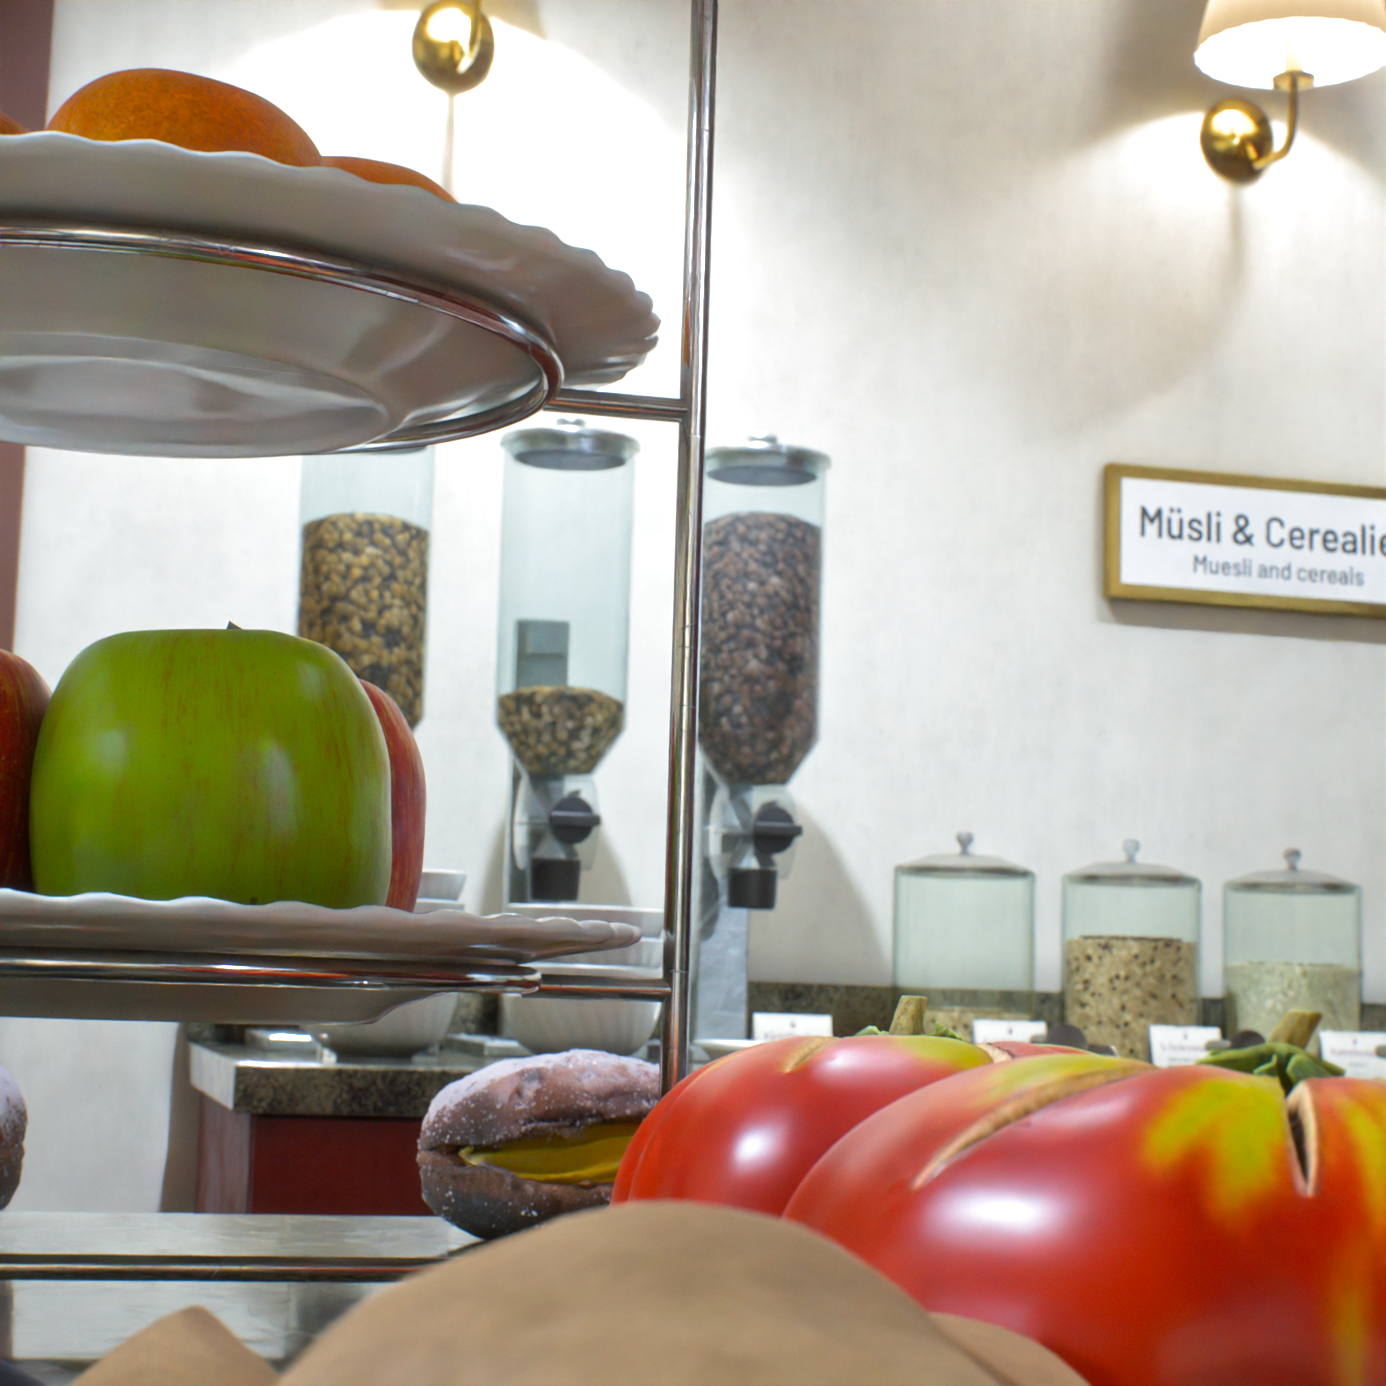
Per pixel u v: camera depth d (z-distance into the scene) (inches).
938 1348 6.43
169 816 20.14
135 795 20.18
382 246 20.56
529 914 92.82
